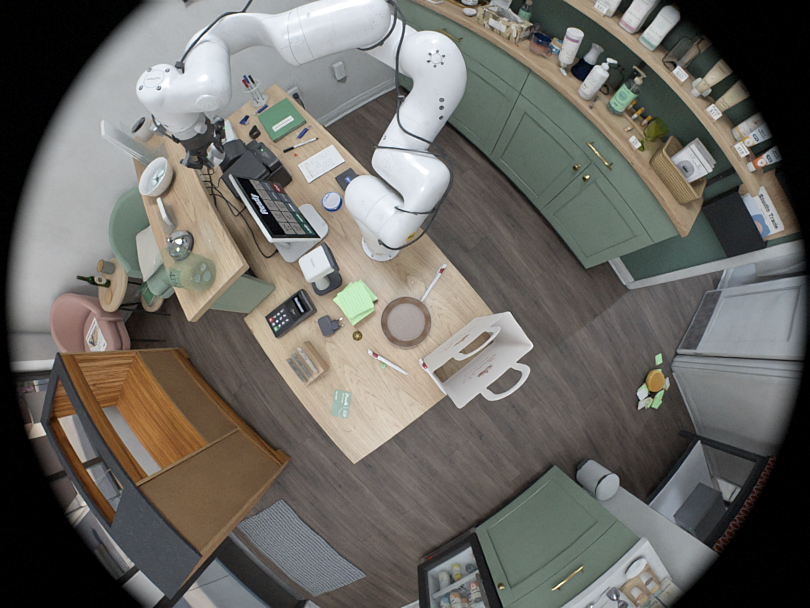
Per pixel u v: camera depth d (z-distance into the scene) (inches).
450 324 29.83
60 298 32.24
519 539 39.70
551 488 46.80
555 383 58.17
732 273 57.96
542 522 39.96
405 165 15.78
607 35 23.72
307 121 32.96
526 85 35.57
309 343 28.94
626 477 54.67
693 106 17.27
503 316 21.94
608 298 60.52
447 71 11.05
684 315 60.10
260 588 44.68
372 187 18.53
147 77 7.41
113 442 23.13
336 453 56.23
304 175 31.56
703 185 24.45
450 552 47.30
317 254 23.08
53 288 31.23
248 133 32.89
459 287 30.29
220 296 22.30
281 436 56.49
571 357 58.85
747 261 25.15
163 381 43.56
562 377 58.32
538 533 38.05
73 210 27.28
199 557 20.04
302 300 28.51
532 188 56.04
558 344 59.21
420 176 15.68
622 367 58.48
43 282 28.19
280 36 8.50
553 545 33.14
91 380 31.45
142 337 58.65
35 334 30.68
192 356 58.33
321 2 7.91
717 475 50.56
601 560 23.99
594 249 51.15
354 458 28.06
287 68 42.07
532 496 48.70
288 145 32.47
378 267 30.50
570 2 19.35
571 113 32.99
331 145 32.08
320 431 56.80
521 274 61.02
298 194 31.55
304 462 55.82
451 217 62.44
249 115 33.35
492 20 29.45
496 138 53.02
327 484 55.24
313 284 29.78
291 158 32.20
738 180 20.87
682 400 57.03
